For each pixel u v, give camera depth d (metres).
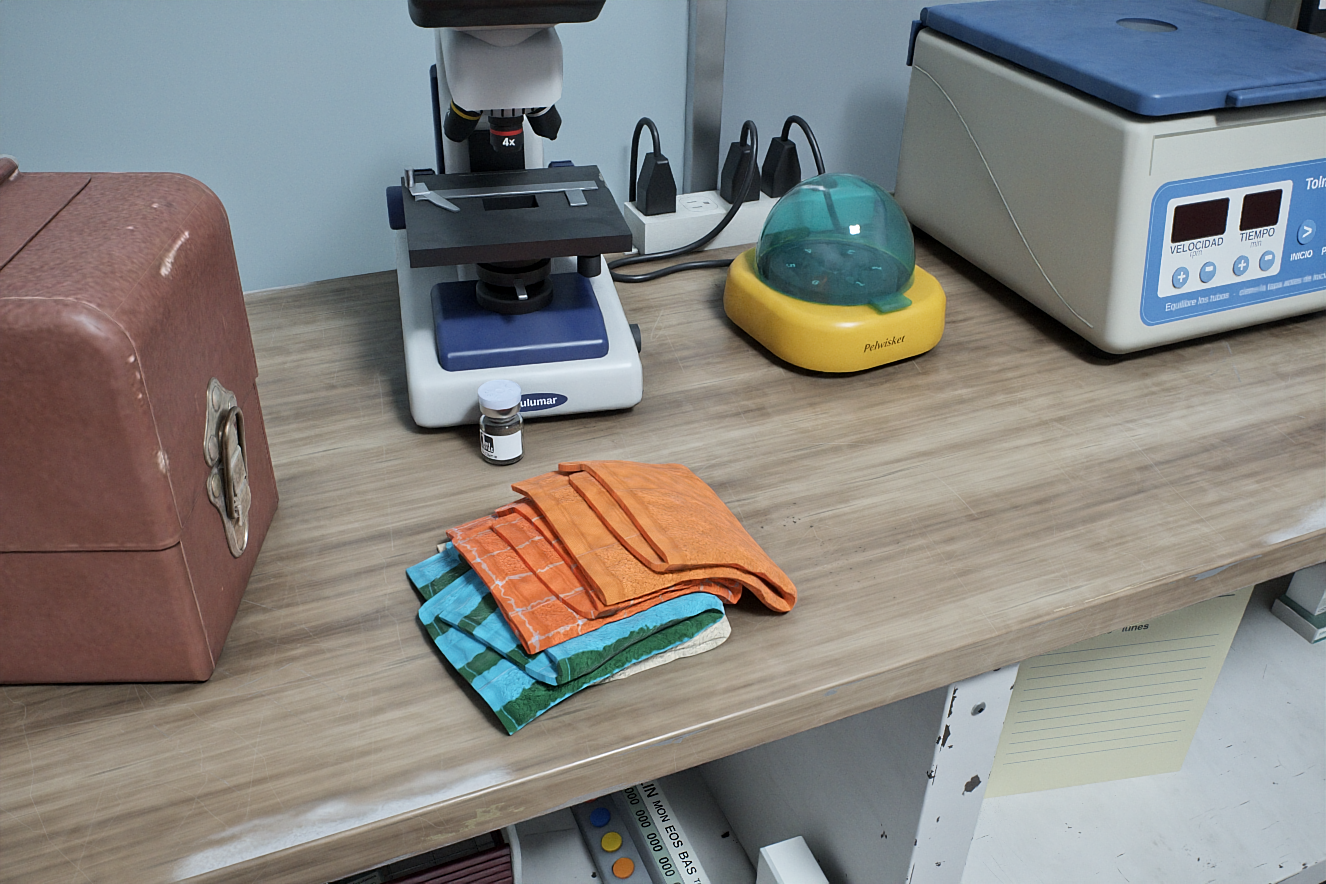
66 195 0.561
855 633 0.627
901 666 0.610
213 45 0.877
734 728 0.581
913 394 0.842
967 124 0.962
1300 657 1.279
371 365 0.860
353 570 0.662
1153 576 0.673
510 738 0.560
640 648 0.585
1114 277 0.841
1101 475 0.760
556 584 0.593
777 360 0.880
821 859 0.887
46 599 0.546
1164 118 0.804
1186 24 0.938
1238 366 0.888
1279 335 0.934
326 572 0.660
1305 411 0.834
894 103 1.148
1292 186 0.868
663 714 0.575
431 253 0.707
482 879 0.973
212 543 0.588
